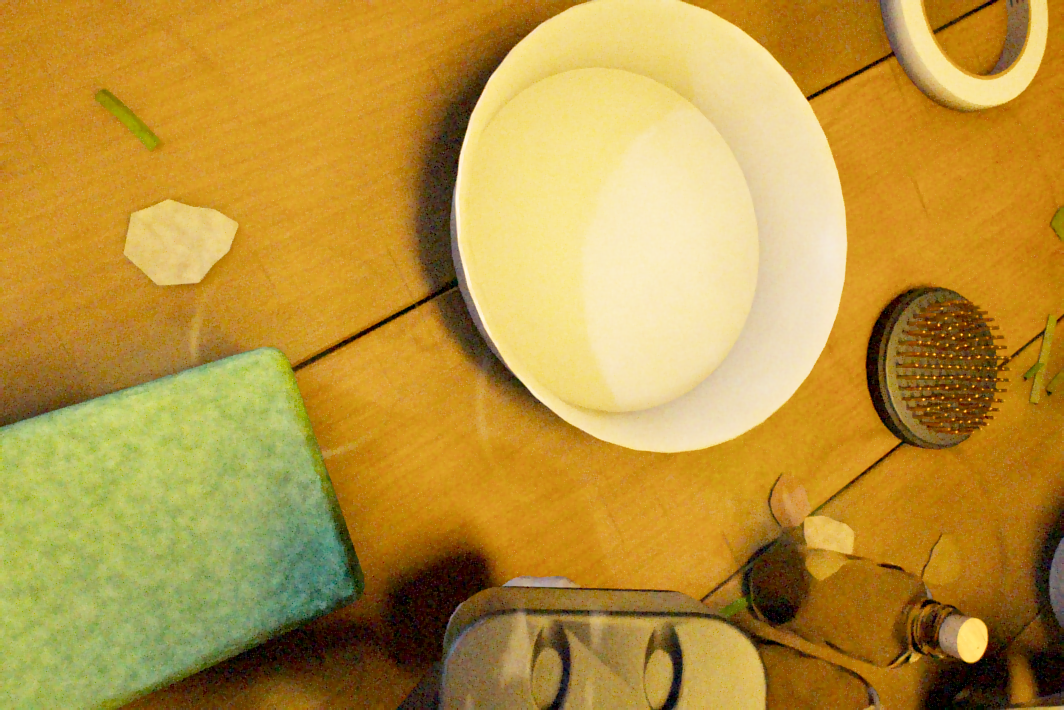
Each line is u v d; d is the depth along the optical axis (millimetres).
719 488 396
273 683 315
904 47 439
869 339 435
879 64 442
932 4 457
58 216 289
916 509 446
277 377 242
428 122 342
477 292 304
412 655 336
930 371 437
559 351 360
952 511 457
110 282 295
